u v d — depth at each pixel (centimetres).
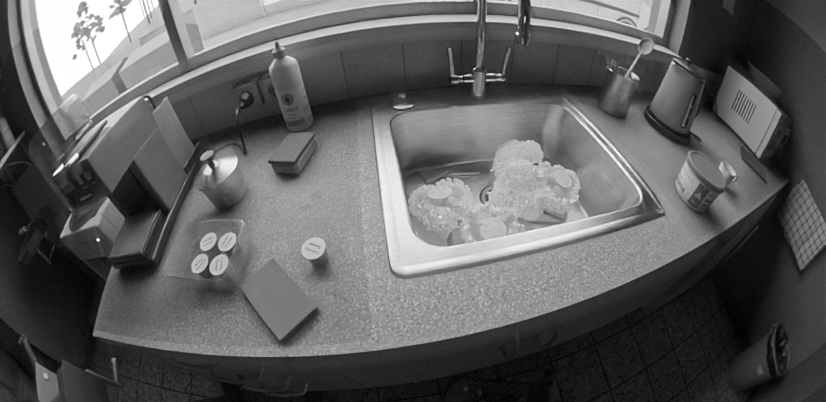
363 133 59.2
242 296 35.4
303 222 44.0
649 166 48.9
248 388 58.0
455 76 62.5
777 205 55.6
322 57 60.8
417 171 75.4
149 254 37.1
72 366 23.8
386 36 58.3
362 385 83.0
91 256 44.2
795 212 38.9
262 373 49.5
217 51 57.9
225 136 65.5
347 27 58.1
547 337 71.3
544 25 58.2
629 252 35.9
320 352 30.4
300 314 32.5
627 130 58.2
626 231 38.5
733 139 59.9
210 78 55.2
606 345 101.9
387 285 36.2
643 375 87.0
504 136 72.2
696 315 97.5
